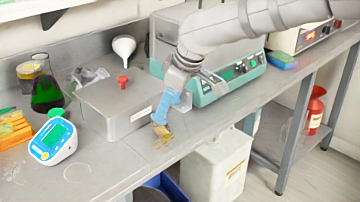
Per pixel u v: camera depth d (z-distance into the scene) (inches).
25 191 28.23
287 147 62.58
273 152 69.65
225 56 38.65
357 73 70.98
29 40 44.95
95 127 34.82
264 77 44.83
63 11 38.82
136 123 34.71
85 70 44.09
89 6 49.11
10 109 39.08
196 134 34.40
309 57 49.97
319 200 66.65
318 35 51.99
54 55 46.68
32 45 45.49
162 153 31.97
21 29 43.68
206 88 37.39
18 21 43.04
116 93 34.80
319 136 73.74
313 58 49.63
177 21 36.10
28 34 44.55
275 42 50.00
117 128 32.88
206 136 35.82
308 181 71.28
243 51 40.87
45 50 45.49
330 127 76.47
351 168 74.17
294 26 20.72
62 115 36.13
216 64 38.03
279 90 44.02
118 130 33.12
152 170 31.43
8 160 31.68
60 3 34.03
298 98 57.59
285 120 79.42
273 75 45.27
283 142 72.37
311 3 19.03
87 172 30.01
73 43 47.99
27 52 43.91
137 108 33.83
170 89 27.82
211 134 36.25
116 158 31.52
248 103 39.50
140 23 55.06
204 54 25.70
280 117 80.54
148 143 33.31
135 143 33.36
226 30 22.50
